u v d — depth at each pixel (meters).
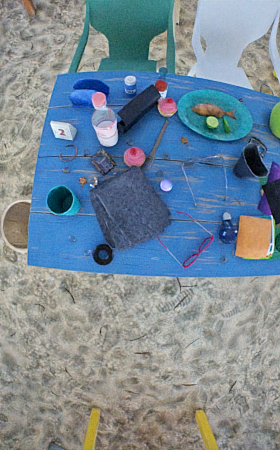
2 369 1.341
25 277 1.394
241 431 1.304
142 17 0.806
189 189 0.668
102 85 0.627
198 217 0.663
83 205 0.665
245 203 0.665
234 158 0.675
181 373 1.345
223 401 1.322
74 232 0.660
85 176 0.671
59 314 1.376
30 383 1.334
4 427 1.303
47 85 1.487
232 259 0.654
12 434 1.299
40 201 0.666
